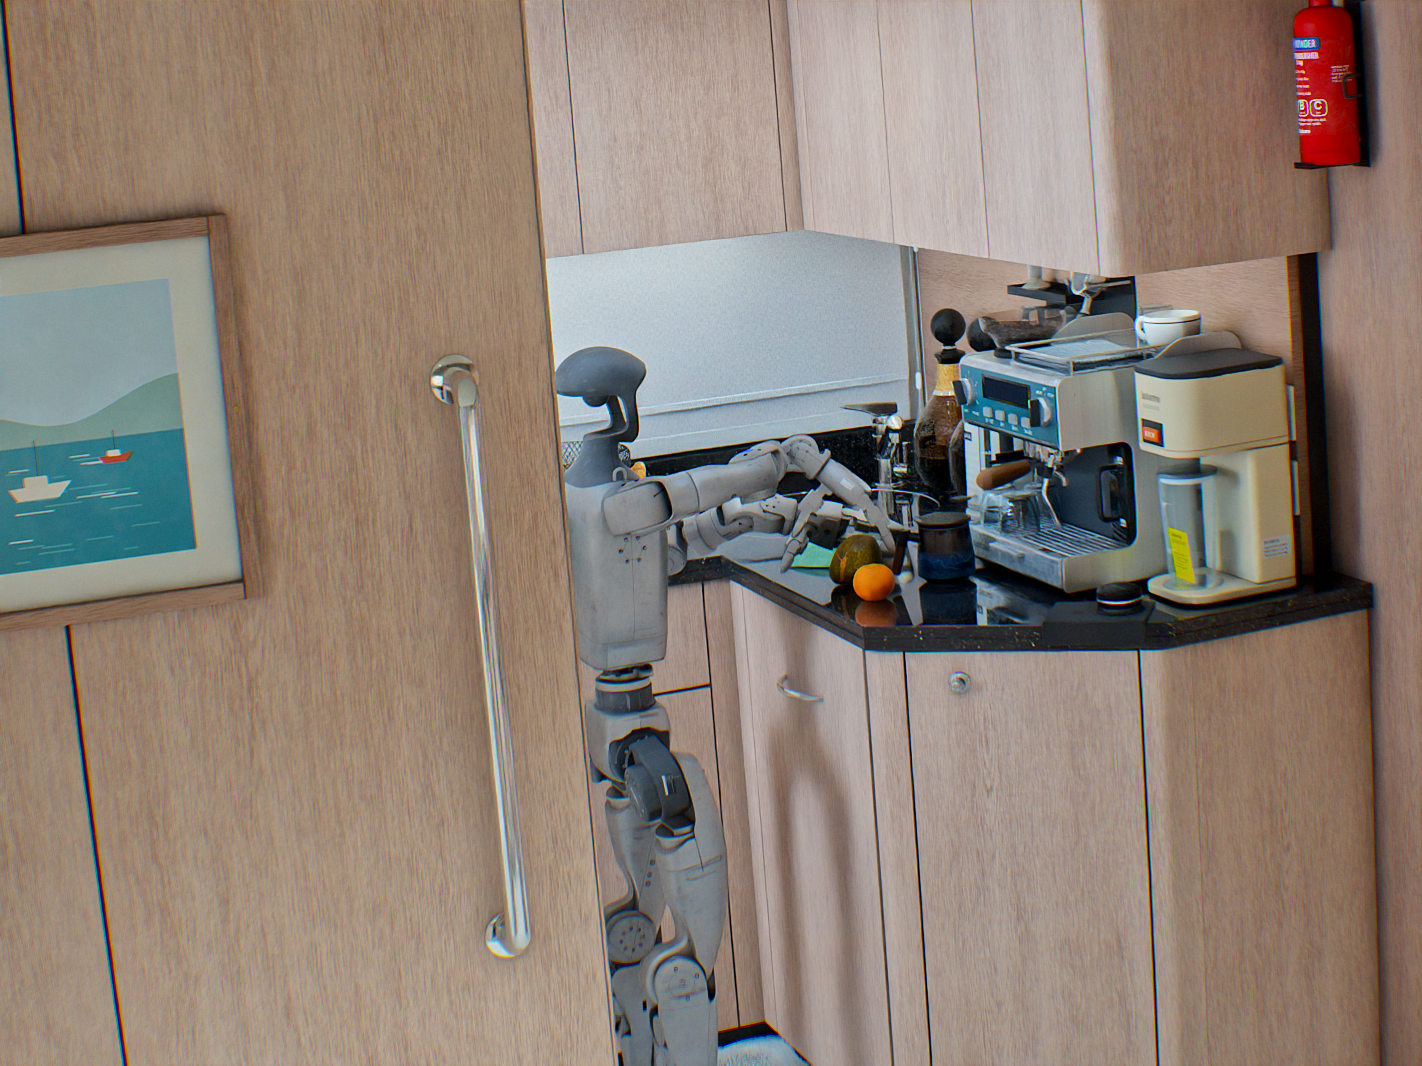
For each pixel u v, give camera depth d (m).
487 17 2.416
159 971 2.351
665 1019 3.856
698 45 4.682
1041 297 4.438
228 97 2.333
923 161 4.246
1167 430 3.728
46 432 2.283
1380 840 3.820
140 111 2.305
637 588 3.859
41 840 2.306
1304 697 3.769
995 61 3.957
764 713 4.279
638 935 4.072
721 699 4.383
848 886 3.995
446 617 2.433
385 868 2.424
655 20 4.650
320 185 2.368
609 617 3.847
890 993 3.874
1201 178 3.716
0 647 2.284
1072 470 4.075
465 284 2.422
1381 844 3.818
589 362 3.875
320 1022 2.409
